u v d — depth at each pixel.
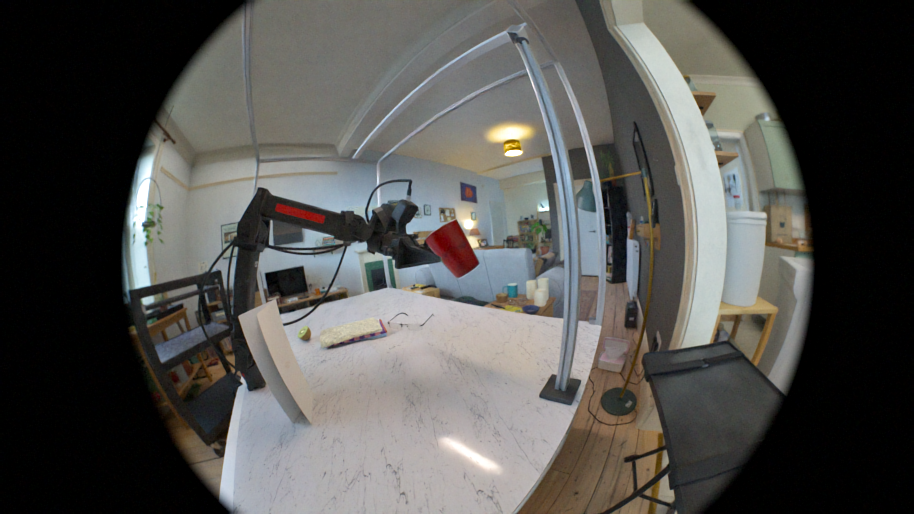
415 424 0.230
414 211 0.418
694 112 0.207
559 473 0.438
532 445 0.173
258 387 0.200
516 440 0.188
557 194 3.926
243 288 0.213
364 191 2.960
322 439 0.156
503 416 0.240
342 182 2.639
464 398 0.292
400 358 0.431
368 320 0.619
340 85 1.148
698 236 0.345
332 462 0.121
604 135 2.592
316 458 0.116
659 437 0.352
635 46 0.228
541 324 0.546
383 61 1.024
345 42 0.625
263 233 0.258
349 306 0.868
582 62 1.024
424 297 0.962
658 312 0.843
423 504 0.091
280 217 0.269
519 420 0.226
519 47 0.188
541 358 0.382
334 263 2.641
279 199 0.262
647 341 0.985
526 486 0.110
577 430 0.664
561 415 0.215
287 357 0.213
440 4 0.484
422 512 0.079
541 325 0.540
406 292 1.089
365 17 0.446
